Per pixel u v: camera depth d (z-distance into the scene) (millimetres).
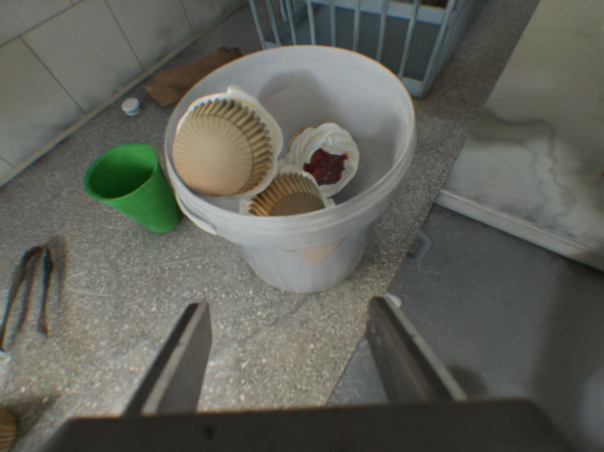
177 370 84
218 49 606
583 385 994
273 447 50
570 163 948
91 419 56
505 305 1151
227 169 190
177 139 185
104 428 54
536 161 1005
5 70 444
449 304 1177
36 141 515
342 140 286
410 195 393
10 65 447
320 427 53
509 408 56
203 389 301
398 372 90
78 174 489
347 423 54
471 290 1195
